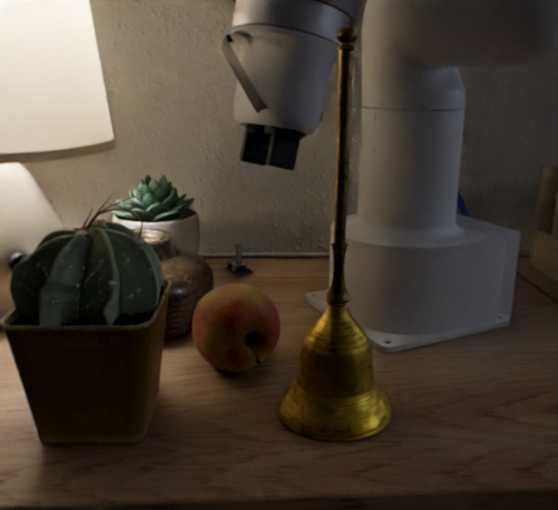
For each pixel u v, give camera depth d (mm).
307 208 717
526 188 728
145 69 662
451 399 398
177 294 473
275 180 705
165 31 653
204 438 353
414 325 479
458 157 483
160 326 362
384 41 454
